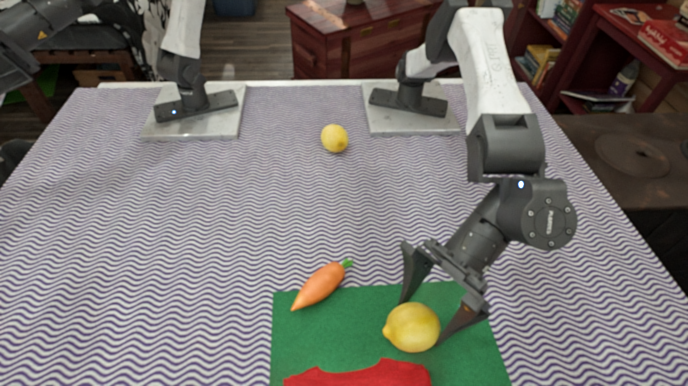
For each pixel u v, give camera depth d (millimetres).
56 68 2445
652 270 662
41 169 797
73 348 548
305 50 1963
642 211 950
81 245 669
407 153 860
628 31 1597
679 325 594
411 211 741
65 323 572
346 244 684
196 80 839
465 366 541
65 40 1764
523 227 360
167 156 834
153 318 581
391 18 1920
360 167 824
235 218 719
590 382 533
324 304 600
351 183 790
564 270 657
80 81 2207
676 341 576
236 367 535
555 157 863
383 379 521
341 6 1966
